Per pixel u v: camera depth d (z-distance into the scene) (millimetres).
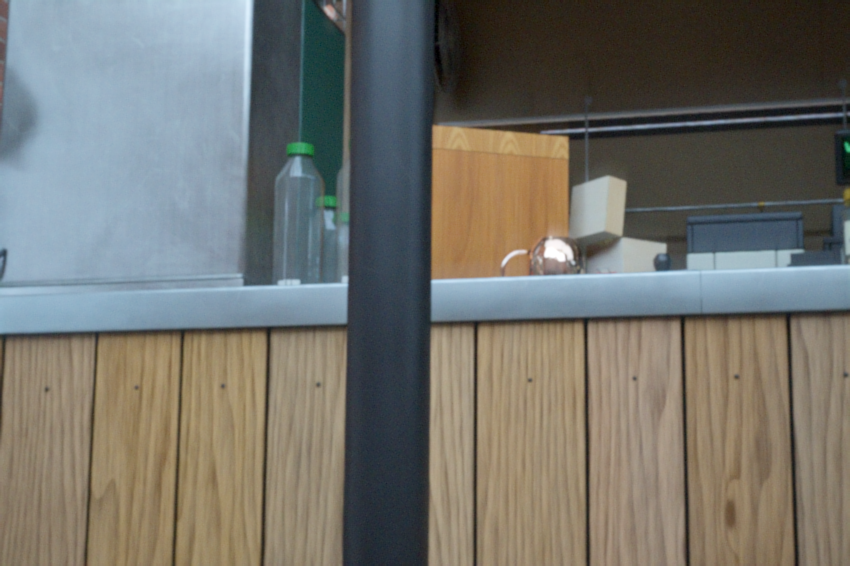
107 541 2216
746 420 2012
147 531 2203
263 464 2179
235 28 2431
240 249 2359
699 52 5149
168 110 2435
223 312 2221
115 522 2218
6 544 2258
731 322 2041
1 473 2282
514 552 2058
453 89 5206
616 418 2056
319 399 2173
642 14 5226
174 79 2442
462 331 2135
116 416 2249
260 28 2467
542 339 2102
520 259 2493
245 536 2163
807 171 5084
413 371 814
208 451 2201
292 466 2165
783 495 1982
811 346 2008
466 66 5359
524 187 2518
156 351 2251
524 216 2509
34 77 2511
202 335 2237
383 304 816
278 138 2535
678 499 2015
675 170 5187
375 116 838
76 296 2288
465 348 2129
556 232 2519
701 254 2437
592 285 2086
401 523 796
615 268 2543
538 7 5329
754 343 2028
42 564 2237
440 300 2138
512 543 2061
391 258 821
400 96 838
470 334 2131
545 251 2269
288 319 2193
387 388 808
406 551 795
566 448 2066
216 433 2203
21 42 2530
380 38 845
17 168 2487
